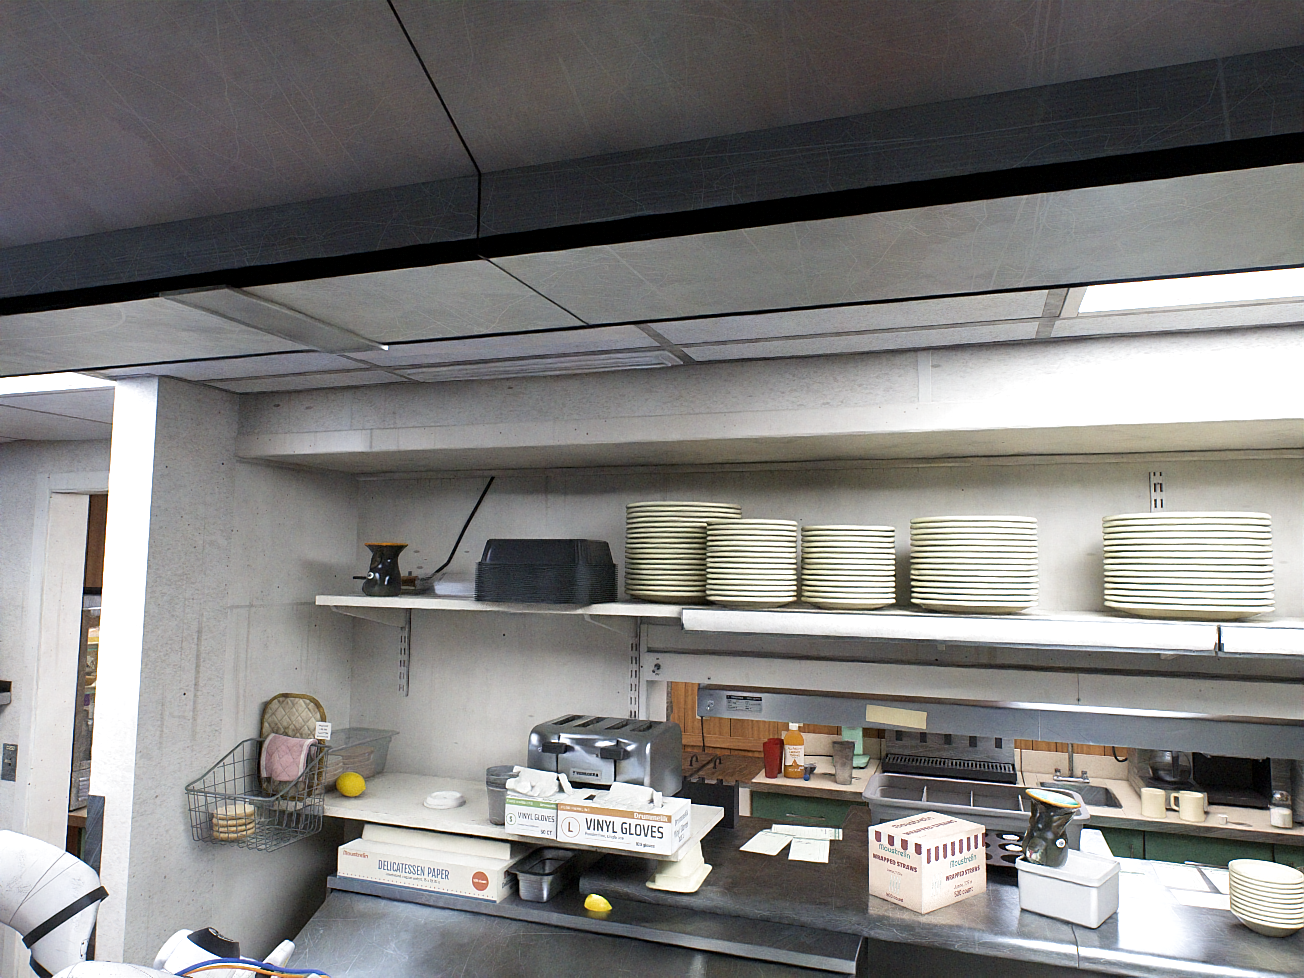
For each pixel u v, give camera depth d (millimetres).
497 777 1863
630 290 240
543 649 2230
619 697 2151
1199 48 162
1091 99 169
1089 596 1822
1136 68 167
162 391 1867
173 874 1875
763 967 1607
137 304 260
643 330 1451
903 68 174
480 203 214
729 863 1945
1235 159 160
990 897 1764
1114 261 212
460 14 181
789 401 1621
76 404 2221
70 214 253
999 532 1567
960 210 184
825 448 1812
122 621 1835
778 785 3875
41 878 1260
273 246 235
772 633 1693
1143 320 1354
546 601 1826
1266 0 153
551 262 219
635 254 212
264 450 2014
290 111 209
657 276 228
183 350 316
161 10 193
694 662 2038
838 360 1596
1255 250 204
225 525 2019
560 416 1776
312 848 2269
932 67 173
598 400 1751
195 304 259
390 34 188
